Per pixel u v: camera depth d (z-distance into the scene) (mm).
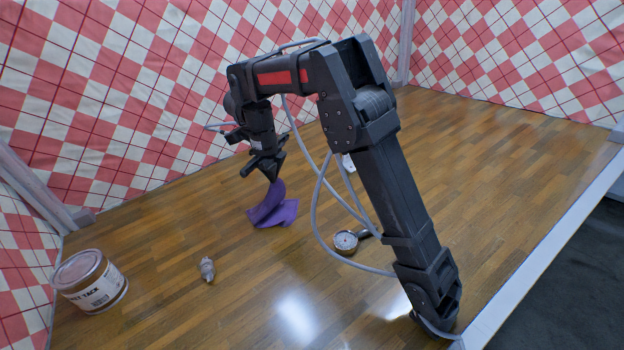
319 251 584
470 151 805
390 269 527
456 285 409
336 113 306
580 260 1294
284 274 549
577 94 834
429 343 416
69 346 487
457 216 612
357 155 339
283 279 540
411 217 344
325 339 441
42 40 584
